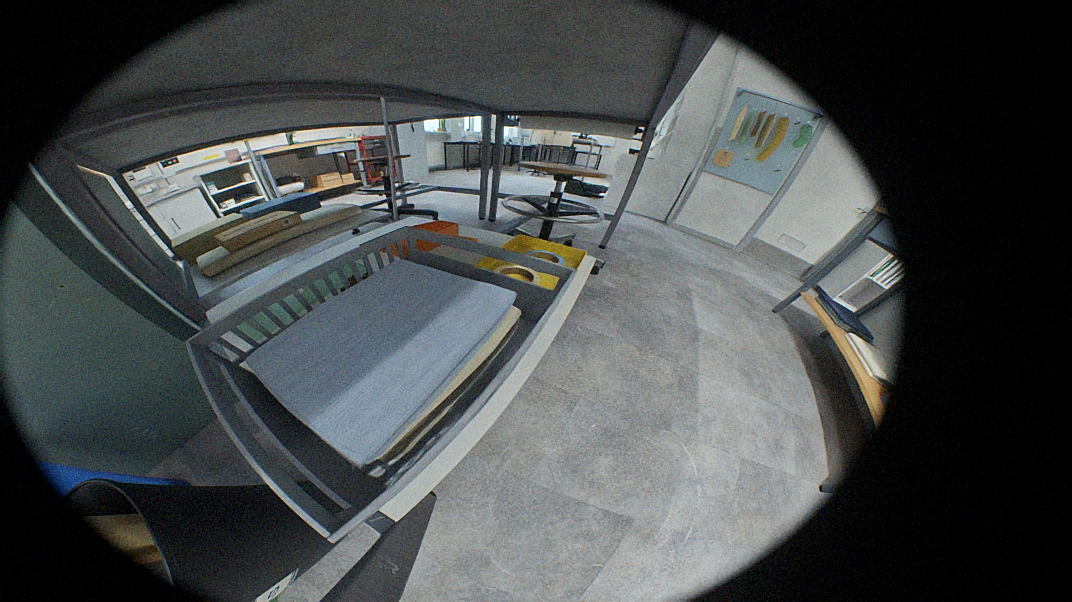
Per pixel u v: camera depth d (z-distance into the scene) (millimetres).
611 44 123
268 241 691
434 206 1852
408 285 317
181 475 305
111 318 209
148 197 1047
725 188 1088
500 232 792
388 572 76
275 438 164
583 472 380
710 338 651
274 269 1114
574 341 695
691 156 1166
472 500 352
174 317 396
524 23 111
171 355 330
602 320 762
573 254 582
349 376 208
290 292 284
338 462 202
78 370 161
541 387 576
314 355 228
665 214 1739
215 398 144
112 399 220
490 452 445
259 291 518
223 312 456
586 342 688
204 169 1410
